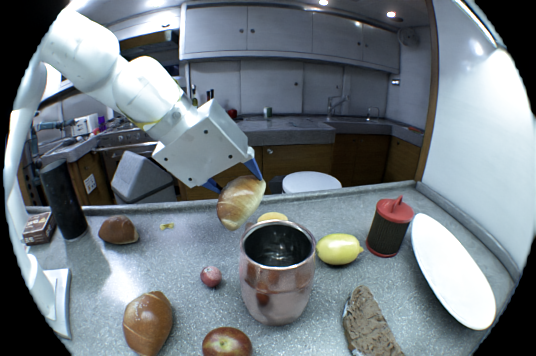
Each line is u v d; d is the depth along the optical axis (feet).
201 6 4.497
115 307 0.828
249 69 6.099
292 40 5.386
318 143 4.666
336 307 0.971
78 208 1.294
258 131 4.297
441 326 0.688
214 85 6.162
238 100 6.513
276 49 5.433
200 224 1.636
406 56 5.761
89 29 0.436
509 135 0.888
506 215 0.956
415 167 5.193
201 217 1.724
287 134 4.441
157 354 0.647
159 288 1.033
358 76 6.800
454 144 1.618
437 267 1.066
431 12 1.337
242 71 6.085
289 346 0.776
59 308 0.563
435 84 1.707
